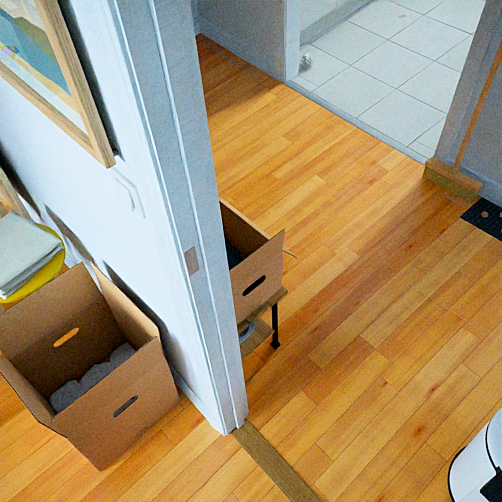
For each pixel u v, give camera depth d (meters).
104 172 1.091
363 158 2.656
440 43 3.189
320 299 2.166
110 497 1.755
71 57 0.777
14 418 1.933
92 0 0.651
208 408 1.719
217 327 1.297
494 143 2.272
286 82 3.059
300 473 1.765
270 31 2.917
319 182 2.572
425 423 1.846
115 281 1.758
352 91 2.981
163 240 1.013
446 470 1.756
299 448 1.812
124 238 1.303
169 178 0.866
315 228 2.397
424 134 2.735
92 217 1.436
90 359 1.977
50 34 0.753
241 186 2.582
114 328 1.969
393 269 2.239
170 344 1.675
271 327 2.097
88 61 0.804
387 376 1.952
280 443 1.825
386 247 2.311
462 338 2.033
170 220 0.939
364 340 2.044
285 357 2.016
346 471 1.763
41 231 1.786
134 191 0.984
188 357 1.576
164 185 0.870
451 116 2.336
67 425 1.465
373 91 2.969
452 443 1.805
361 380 1.947
